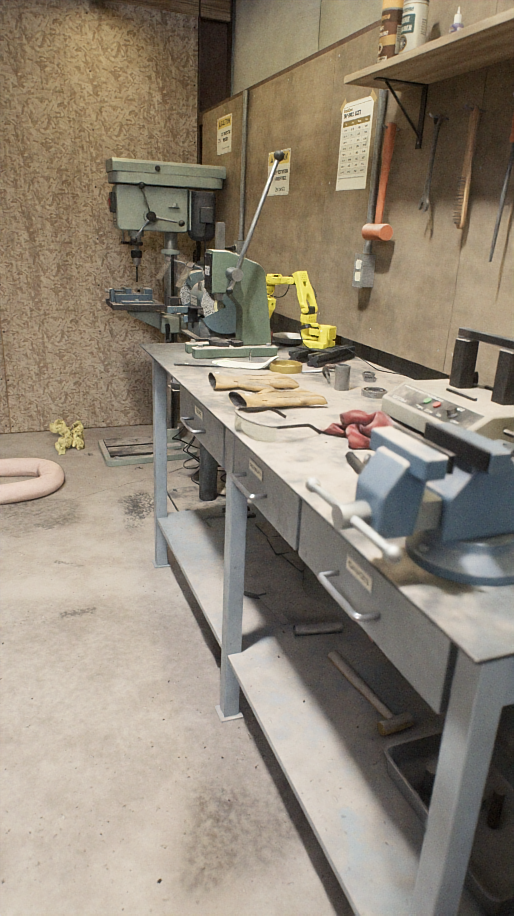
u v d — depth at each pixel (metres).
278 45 3.044
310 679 1.651
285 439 1.346
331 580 1.085
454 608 0.763
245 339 2.177
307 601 1.997
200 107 3.879
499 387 1.360
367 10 2.340
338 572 1.052
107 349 4.114
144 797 1.548
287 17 2.909
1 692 1.865
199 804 1.536
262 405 1.537
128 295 3.464
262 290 2.140
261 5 3.175
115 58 3.585
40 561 2.584
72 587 2.413
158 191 3.318
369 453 1.220
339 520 0.785
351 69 2.159
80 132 3.646
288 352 2.298
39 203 3.693
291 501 1.221
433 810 0.844
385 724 1.469
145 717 1.797
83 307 3.973
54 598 2.338
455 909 0.882
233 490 1.561
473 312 1.690
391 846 1.212
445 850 0.827
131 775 1.607
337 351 2.121
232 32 3.734
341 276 2.341
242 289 2.114
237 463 1.510
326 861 1.413
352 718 1.526
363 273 2.117
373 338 2.169
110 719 1.784
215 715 1.817
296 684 1.630
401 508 0.779
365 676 1.672
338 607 1.973
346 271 2.304
